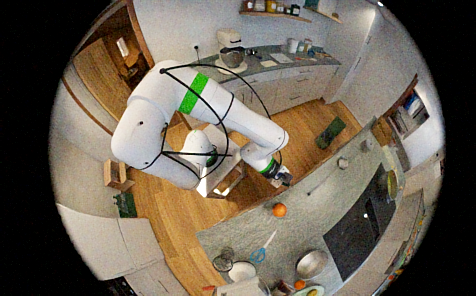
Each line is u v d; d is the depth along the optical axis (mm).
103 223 403
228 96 320
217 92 294
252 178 1483
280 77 1151
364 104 1612
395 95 838
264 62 1004
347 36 817
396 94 808
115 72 910
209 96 282
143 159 184
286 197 537
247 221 493
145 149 180
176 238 1126
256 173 1509
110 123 883
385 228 363
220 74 910
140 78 2643
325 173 581
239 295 174
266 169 554
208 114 309
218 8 552
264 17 759
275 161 581
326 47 1273
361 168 585
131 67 2146
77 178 389
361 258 315
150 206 1267
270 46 1119
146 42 511
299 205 519
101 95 653
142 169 203
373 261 498
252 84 1087
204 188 719
